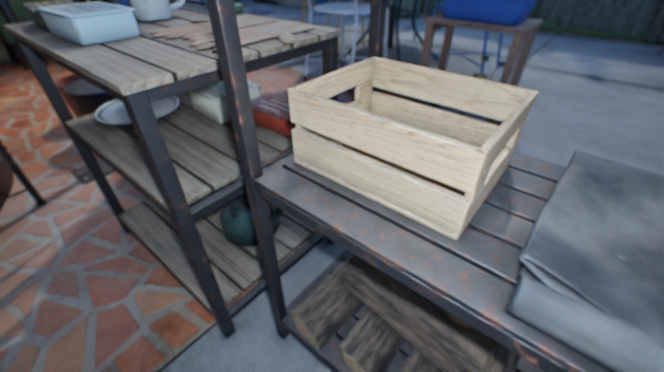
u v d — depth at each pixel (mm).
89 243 1005
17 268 929
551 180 471
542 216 378
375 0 545
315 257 960
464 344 540
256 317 805
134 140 718
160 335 767
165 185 479
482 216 405
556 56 2713
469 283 324
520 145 1500
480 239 373
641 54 2762
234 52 365
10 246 995
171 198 495
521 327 287
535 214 408
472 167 313
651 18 2989
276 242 899
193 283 790
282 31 587
